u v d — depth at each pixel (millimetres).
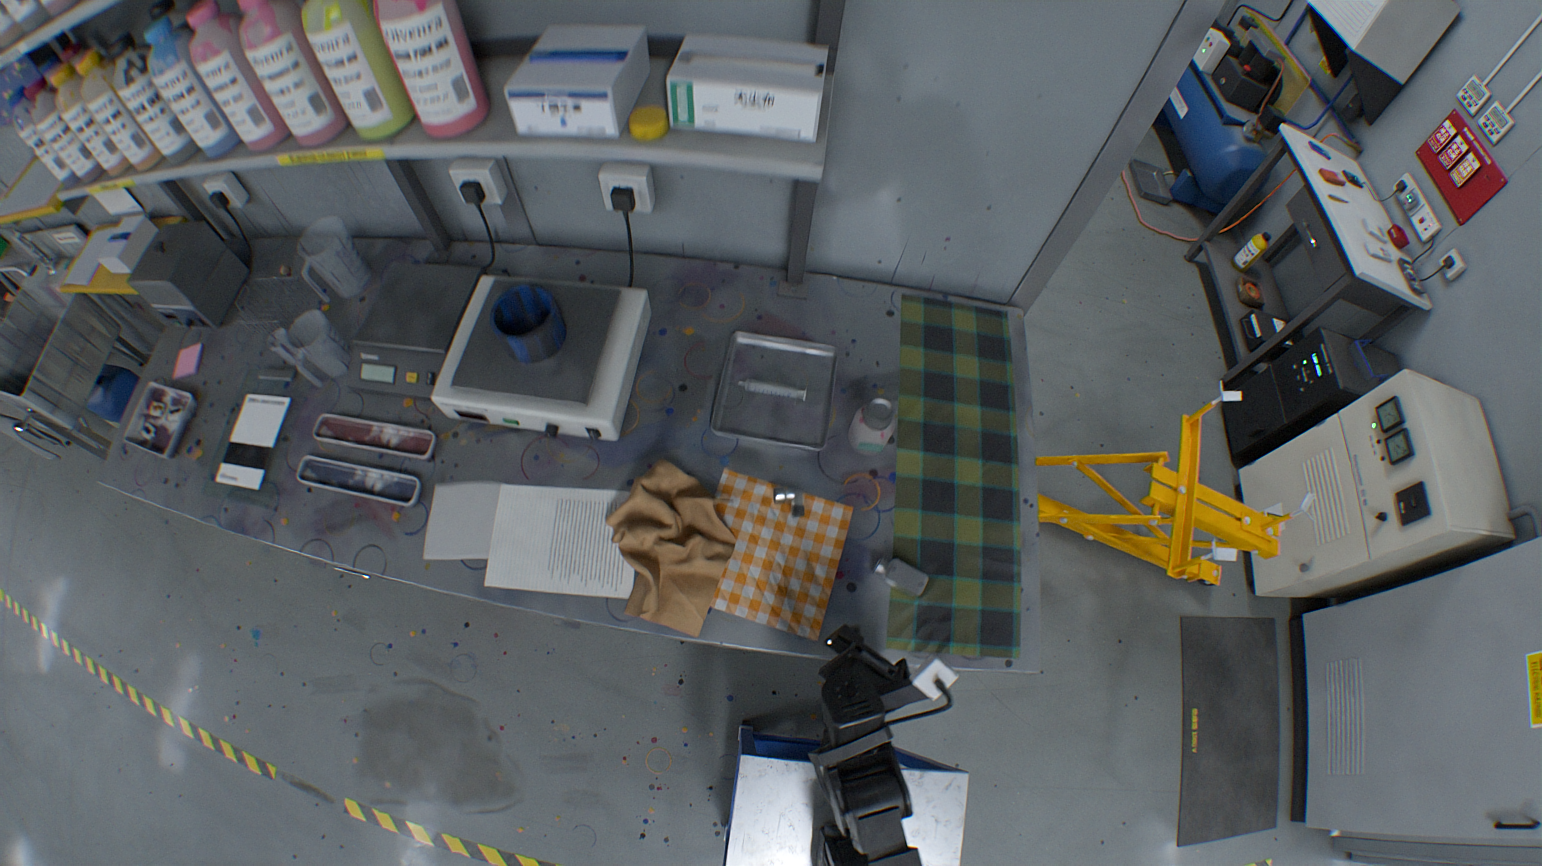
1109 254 2403
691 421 970
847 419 988
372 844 1304
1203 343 2241
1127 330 2227
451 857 1326
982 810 1483
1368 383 1471
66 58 438
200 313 919
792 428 972
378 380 932
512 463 920
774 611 851
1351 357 1509
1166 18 547
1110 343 2190
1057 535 1846
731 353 1018
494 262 1087
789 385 1004
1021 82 691
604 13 666
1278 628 1731
